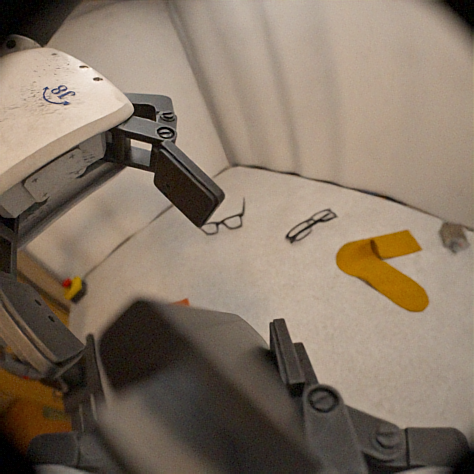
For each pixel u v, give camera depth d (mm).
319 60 320
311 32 278
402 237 331
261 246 451
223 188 741
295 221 475
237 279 403
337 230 409
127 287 498
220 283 409
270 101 513
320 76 349
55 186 65
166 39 479
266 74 450
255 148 731
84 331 419
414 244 309
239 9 321
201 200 86
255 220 529
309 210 488
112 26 344
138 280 504
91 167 89
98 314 453
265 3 271
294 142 556
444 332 189
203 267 461
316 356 249
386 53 217
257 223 517
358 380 203
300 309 312
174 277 467
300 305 318
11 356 166
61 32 256
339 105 365
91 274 623
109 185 589
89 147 71
